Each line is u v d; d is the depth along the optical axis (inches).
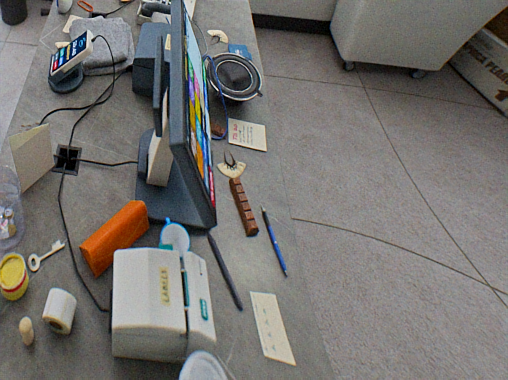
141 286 28.97
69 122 46.19
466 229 75.39
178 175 40.38
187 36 36.12
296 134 87.04
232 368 30.42
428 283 69.15
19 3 111.62
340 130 87.46
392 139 85.96
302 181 79.31
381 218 74.64
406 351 63.54
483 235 75.25
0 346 31.42
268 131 44.84
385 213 75.30
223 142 43.98
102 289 34.03
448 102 93.30
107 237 34.49
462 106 92.78
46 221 38.27
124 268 30.17
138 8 60.60
